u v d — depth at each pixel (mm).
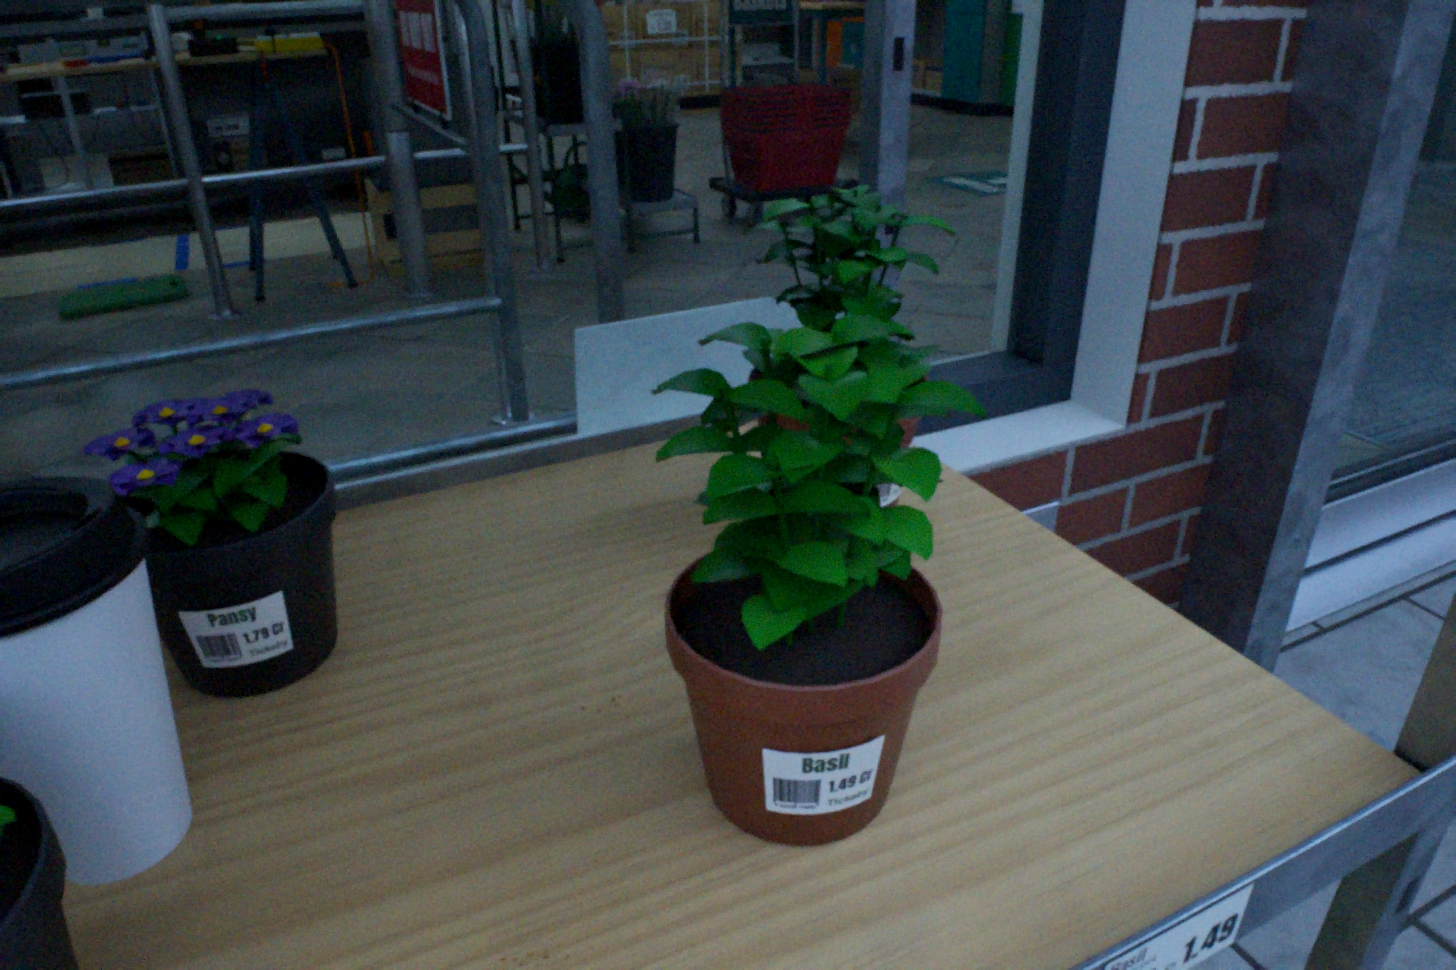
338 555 619
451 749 462
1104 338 1173
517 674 511
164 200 4292
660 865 400
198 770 451
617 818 423
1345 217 1038
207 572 446
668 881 393
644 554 614
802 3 5174
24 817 320
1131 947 343
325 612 511
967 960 358
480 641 537
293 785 442
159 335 2978
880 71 687
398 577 595
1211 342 1172
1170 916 353
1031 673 504
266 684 496
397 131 3033
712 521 339
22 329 3075
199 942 368
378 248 3583
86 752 358
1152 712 475
